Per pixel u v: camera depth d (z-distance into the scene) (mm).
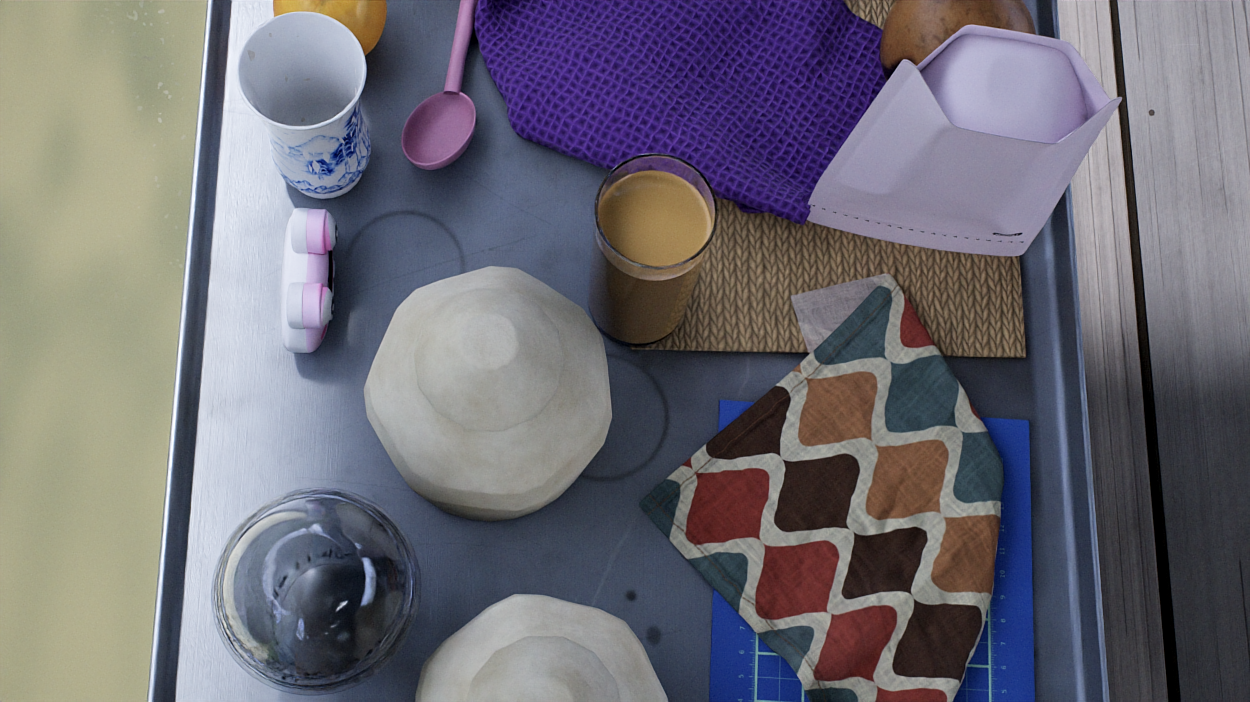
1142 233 1877
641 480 938
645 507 931
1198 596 1762
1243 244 1880
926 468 935
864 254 981
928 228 954
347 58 890
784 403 950
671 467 941
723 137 977
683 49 993
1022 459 952
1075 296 958
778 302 969
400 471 864
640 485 937
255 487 922
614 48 987
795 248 979
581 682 767
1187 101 1927
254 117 984
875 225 965
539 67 987
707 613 919
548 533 926
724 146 972
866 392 951
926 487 934
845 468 937
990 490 926
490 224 975
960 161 816
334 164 922
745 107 992
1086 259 1865
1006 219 915
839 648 894
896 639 908
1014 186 843
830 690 903
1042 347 976
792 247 979
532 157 988
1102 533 1778
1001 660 918
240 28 1000
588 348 859
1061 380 969
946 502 927
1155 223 1881
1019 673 917
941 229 953
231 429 930
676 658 911
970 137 785
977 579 913
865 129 857
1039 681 920
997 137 778
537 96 979
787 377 955
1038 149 787
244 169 974
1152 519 1787
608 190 851
